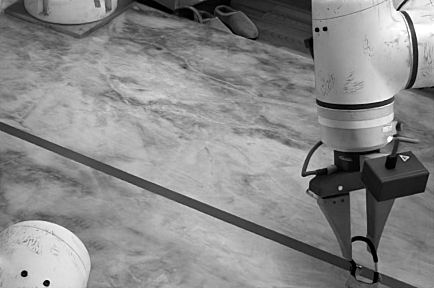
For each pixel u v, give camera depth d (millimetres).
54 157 1256
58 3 1591
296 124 1398
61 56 1525
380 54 937
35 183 1198
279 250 1122
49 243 728
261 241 1135
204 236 1133
